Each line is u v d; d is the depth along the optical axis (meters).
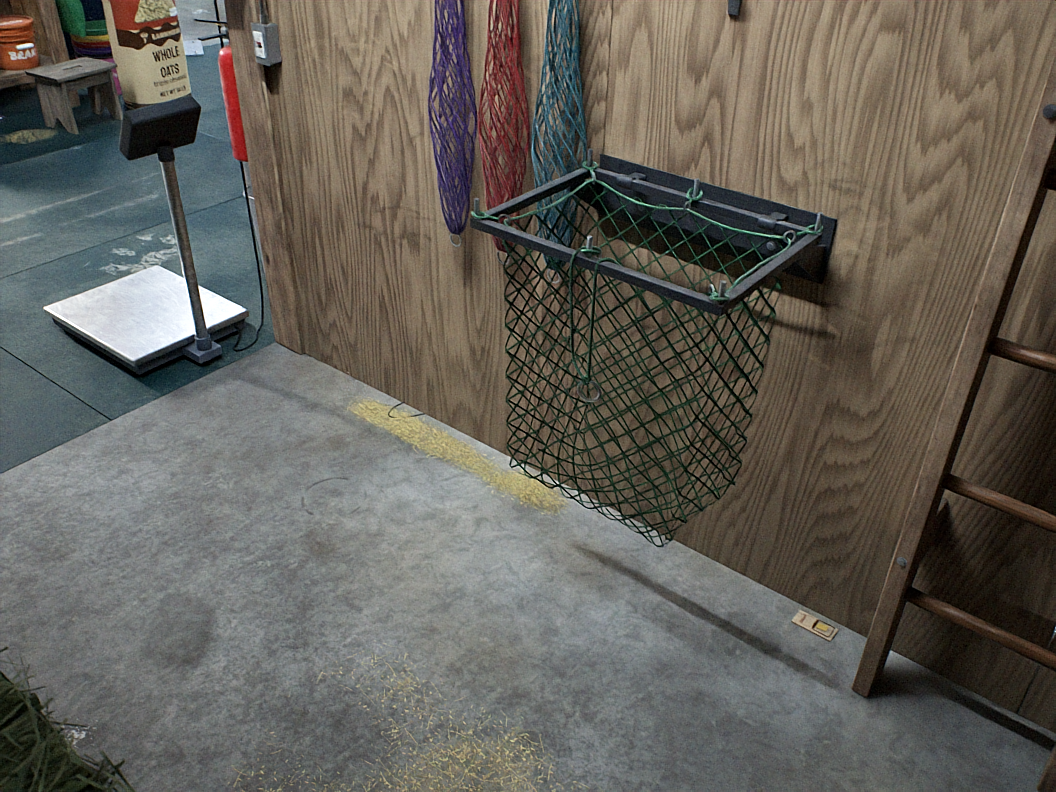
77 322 3.263
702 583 2.406
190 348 3.201
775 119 1.849
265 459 2.794
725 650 2.225
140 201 4.389
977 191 1.672
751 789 1.924
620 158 2.116
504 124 2.286
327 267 2.995
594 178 2.049
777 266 1.702
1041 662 1.831
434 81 2.368
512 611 2.313
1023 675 2.038
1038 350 1.598
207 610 2.295
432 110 2.415
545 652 2.208
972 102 1.616
